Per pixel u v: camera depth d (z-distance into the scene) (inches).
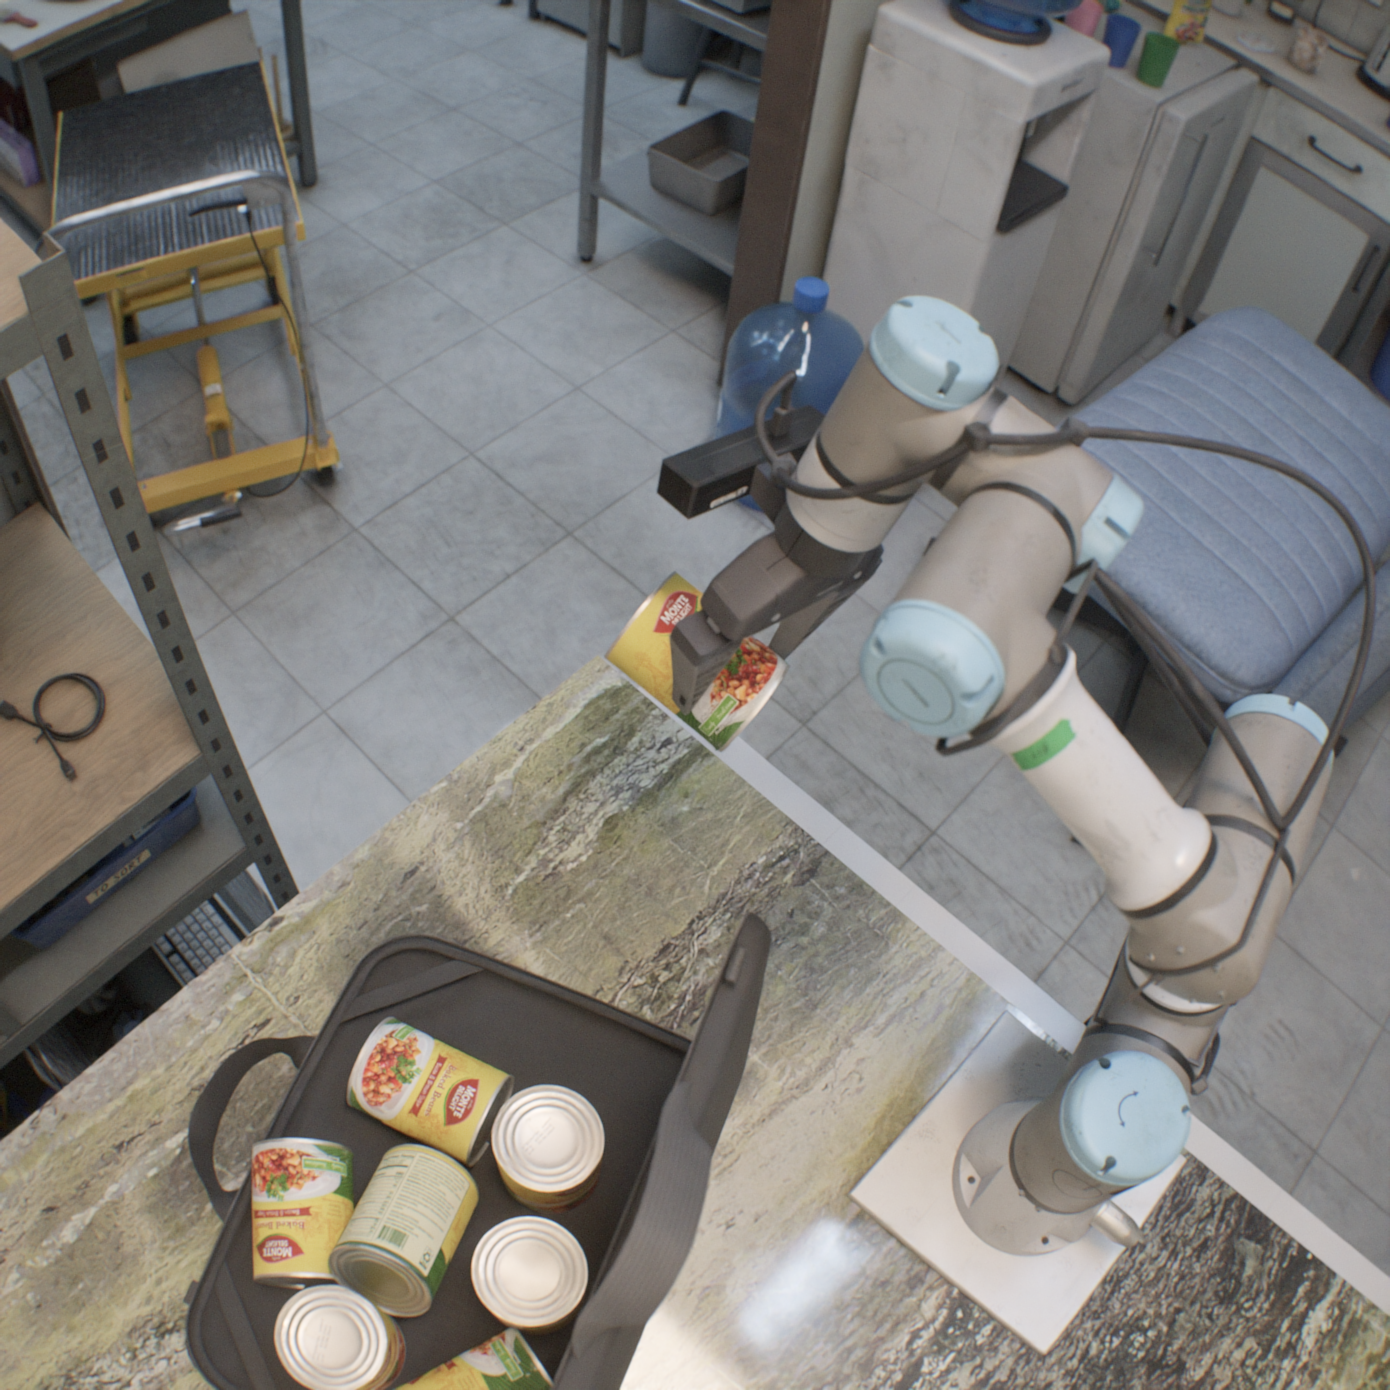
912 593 20.57
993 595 20.30
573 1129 30.96
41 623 46.18
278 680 82.78
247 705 81.39
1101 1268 32.82
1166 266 100.06
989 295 84.30
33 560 47.99
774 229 87.30
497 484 94.82
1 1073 60.81
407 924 37.96
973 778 83.43
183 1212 31.73
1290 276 100.51
